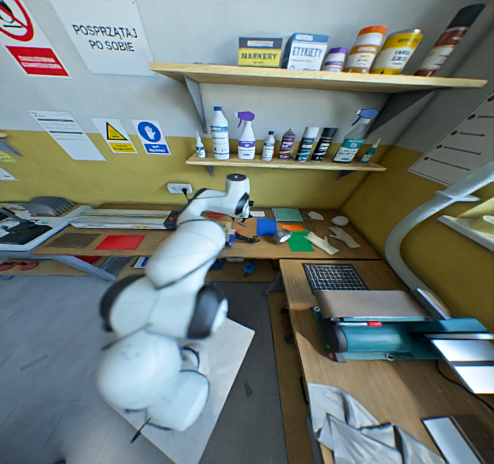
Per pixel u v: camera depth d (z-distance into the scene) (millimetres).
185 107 761
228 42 590
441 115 691
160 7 527
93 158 981
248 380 1025
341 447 395
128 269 1474
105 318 235
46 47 599
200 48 603
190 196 1258
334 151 946
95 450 799
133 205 1299
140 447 811
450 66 644
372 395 474
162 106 757
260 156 921
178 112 778
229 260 1560
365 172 1070
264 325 1289
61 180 1125
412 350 498
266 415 911
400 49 503
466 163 607
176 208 1287
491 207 582
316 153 837
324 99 735
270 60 538
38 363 1053
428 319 463
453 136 648
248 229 1100
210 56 620
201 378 361
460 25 475
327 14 538
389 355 541
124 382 192
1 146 890
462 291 606
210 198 469
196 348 599
